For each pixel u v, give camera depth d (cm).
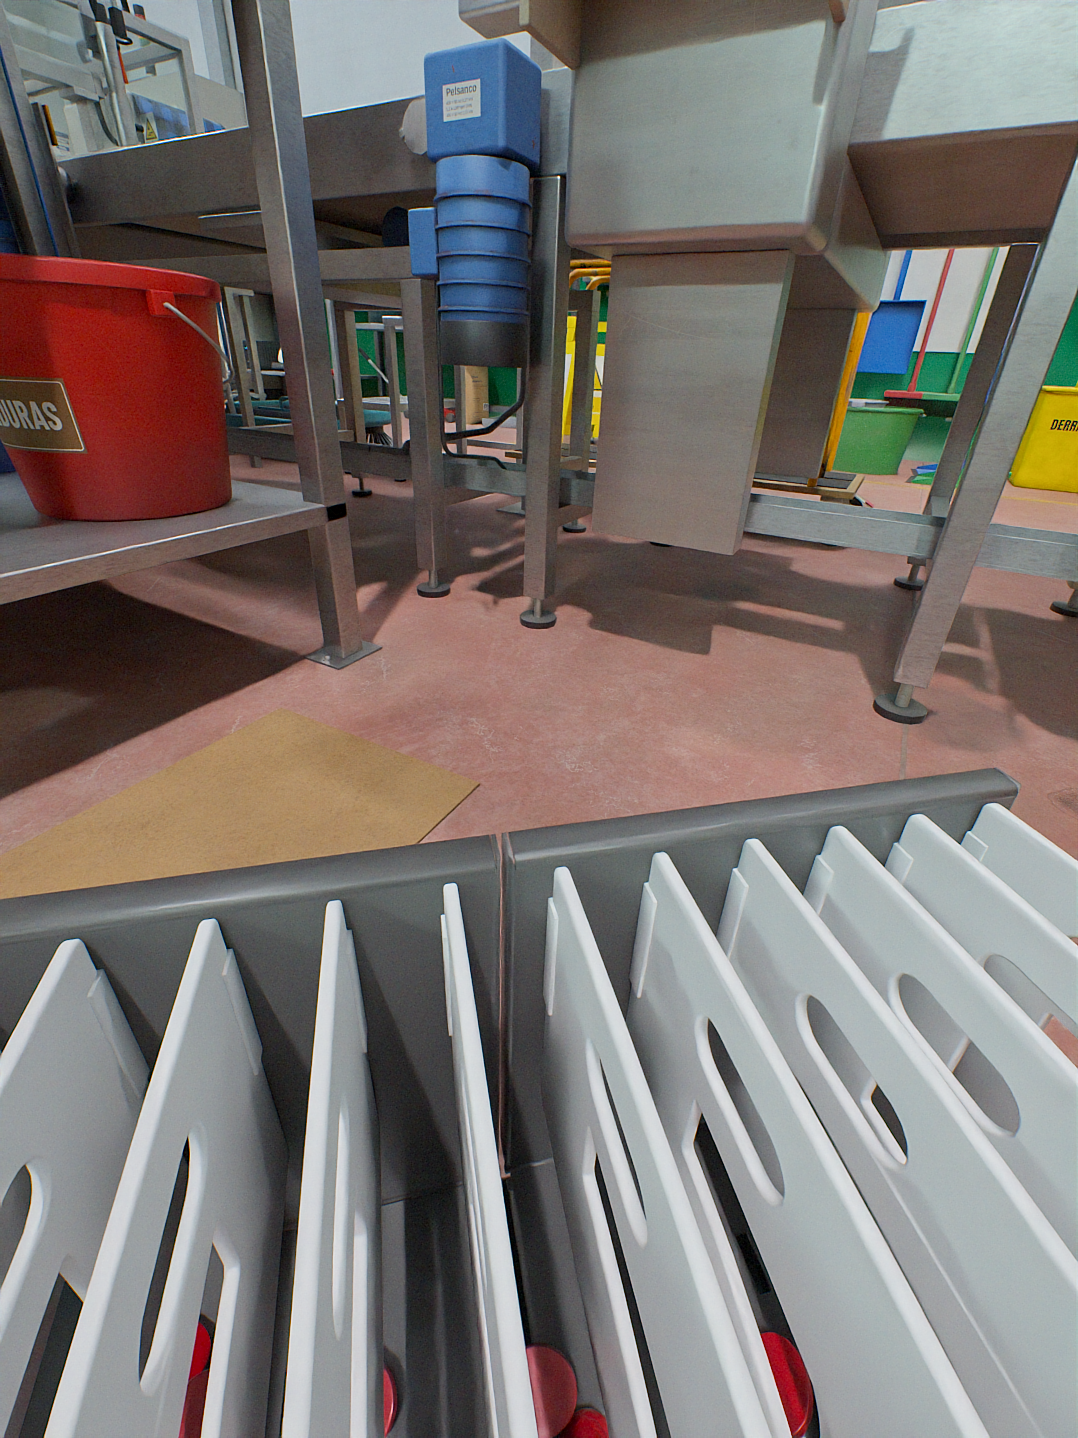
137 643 92.5
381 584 120.0
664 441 76.2
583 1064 16.2
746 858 19.2
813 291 96.0
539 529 96.0
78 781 63.2
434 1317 21.7
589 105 60.2
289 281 67.9
